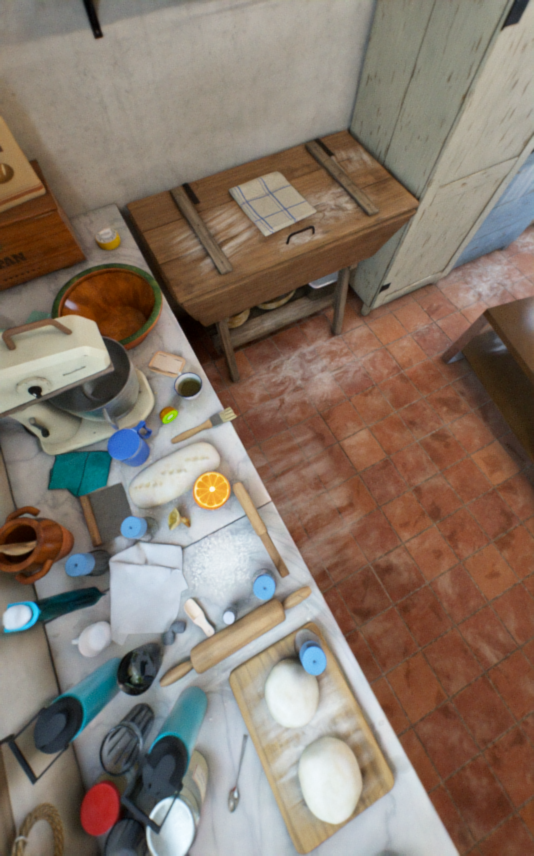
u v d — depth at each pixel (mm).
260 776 709
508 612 1531
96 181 1290
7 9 868
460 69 1071
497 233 2081
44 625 827
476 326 1721
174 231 1308
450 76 1105
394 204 1360
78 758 721
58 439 936
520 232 2229
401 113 1316
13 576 805
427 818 683
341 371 2006
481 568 1600
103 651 794
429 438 1846
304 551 1635
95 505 911
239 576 852
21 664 710
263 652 776
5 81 969
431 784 1312
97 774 711
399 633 1502
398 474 1772
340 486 1750
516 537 1651
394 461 1798
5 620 724
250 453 1819
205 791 669
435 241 1747
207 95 1226
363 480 1761
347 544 1643
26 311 1170
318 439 1847
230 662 784
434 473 1773
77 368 736
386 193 1385
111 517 902
